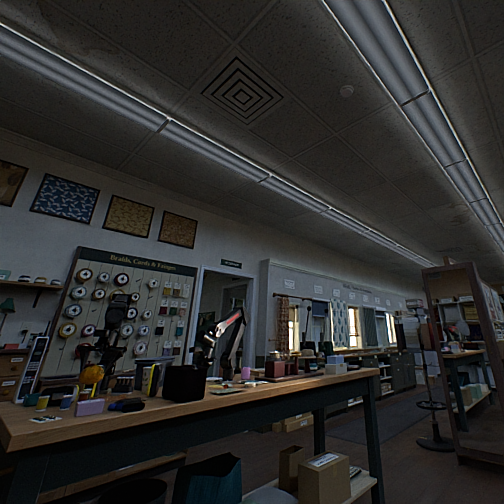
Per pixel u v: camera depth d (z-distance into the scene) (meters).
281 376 1.663
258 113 2.454
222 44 1.892
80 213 2.918
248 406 1.348
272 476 2.462
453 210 4.426
